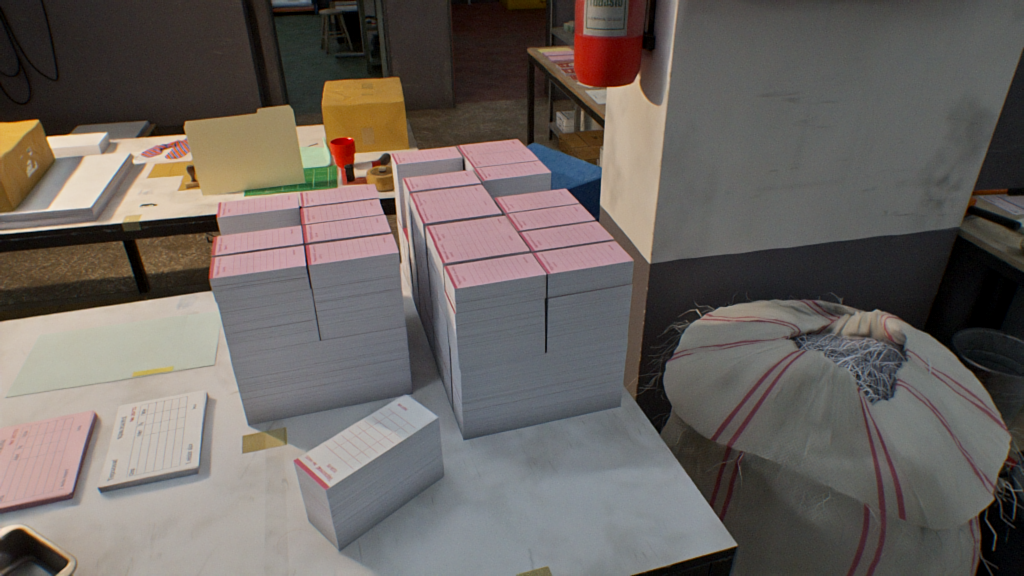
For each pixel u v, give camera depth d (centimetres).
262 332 117.6
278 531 105.5
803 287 206.1
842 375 130.7
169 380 137.4
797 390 135.5
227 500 110.8
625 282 115.4
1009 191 199.1
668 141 172.5
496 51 832.1
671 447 166.2
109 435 124.0
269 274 112.9
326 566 100.1
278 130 226.6
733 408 143.4
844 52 170.8
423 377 137.6
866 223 199.1
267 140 226.8
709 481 156.5
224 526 106.4
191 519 107.6
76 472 114.5
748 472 149.5
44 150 237.0
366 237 122.6
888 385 159.4
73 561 94.5
